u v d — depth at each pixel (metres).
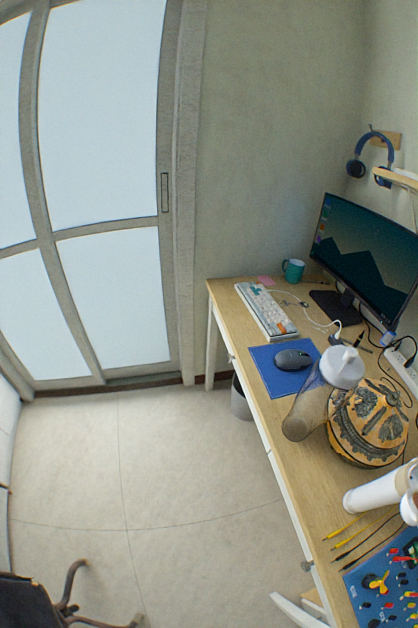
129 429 1.118
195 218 0.728
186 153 0.558
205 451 1.067
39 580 0.365
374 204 0.632
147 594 0.479
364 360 0.602
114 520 0.741
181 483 0.930
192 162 0.583
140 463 0.984
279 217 0.791
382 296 0.566
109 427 1.110
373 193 0.618
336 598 0.158
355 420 0.361
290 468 0.378
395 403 0.334
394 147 0.435
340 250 0.712
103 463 0.951
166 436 1.113
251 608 0.447
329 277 0.987
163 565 0.609
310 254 0.892
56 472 0.852
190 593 0.510
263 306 0.731
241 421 1.209
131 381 1.353
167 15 0.214
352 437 0.357
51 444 0.962
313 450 0.405
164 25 0.251
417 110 0.277
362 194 0.671
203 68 0.367
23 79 0.219
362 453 0.335
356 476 0.351
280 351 0.575
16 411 1.011
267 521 0.795
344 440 0.361
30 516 0.623
